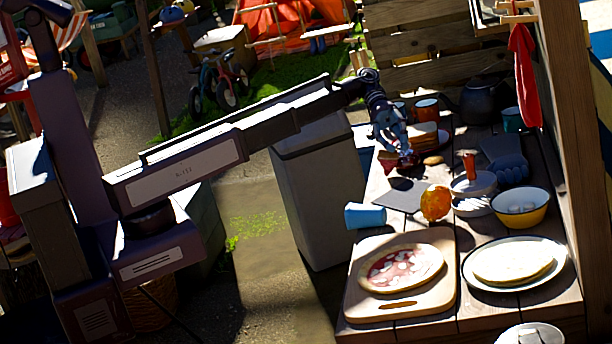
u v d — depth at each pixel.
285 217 4.345
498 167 2.108
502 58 2.732
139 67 9.471
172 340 3.382
